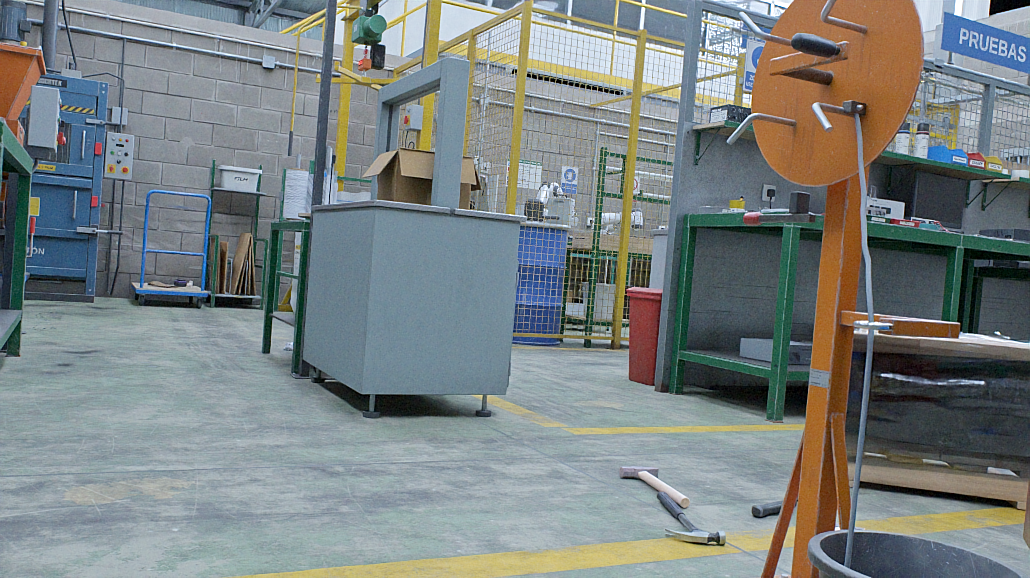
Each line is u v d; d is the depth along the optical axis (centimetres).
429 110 572.2
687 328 422.8
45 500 180.5
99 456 219.1
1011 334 547.2
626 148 971.4
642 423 333.3
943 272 514.1
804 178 153.3
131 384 326.8
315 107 811.1
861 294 484.0
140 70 741.6
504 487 221.3
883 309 492.8
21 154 306.9
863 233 134.2
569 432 302.8
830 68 149.5
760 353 399.2
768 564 164.1
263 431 264.0
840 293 151.3
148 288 678.9
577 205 947.5
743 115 409.4
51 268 657.1
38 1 704.5
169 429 256.2
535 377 444.3
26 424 247.6
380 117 370.5
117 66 733.4
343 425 282.9
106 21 727.4
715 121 413.4
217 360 410.8
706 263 432.7
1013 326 547.6
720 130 419.0
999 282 538.5
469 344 310.4
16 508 174.0
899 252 495.8
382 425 288.1
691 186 425.4
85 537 160.8
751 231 438.6
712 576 167.6
